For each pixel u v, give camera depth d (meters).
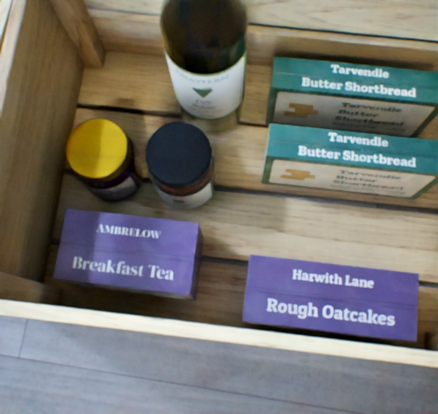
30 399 0.559
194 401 0.556
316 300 0.498
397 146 0.504
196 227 0.505
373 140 0.506
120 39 0.605
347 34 0.558
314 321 0.494
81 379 0.563
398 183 0.538
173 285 0.494
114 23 0.574
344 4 0.496
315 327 0.493
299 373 0.560
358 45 0.561
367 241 0.580
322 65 0.524
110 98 0.623
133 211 0.592
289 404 0.553
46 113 0.532
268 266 0.506
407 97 0.515
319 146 0.506
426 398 0.553
